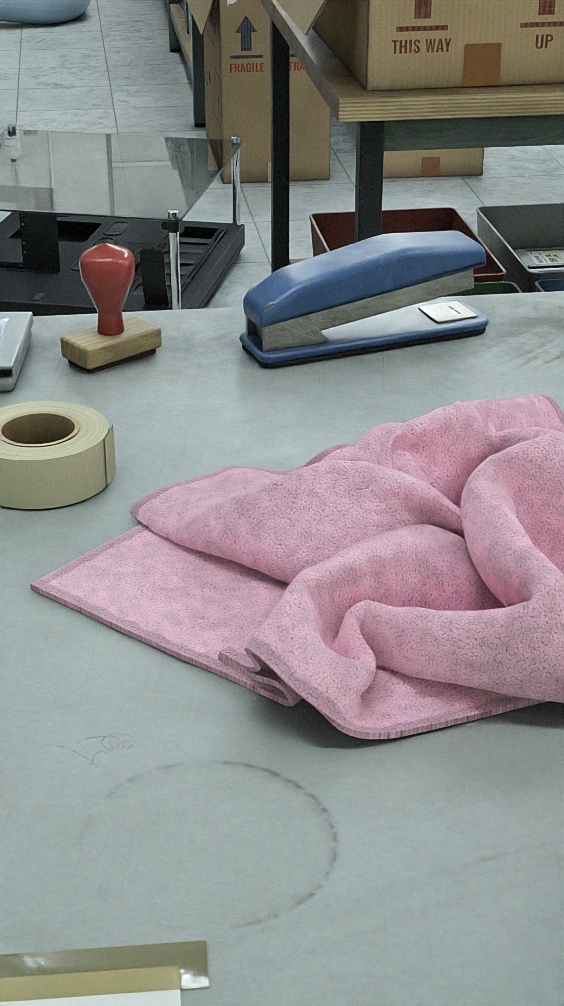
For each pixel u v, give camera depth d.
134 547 0.639
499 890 0.464
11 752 0.523
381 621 0.547
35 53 5.648
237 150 3.533
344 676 0.526
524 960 0.439
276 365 0.808
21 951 0.442
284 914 0.455
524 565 0.536
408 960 0.439
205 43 4.465
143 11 6.335
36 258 3.391
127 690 0.554
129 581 0.615
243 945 0.444
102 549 0.637
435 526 0.610
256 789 0.505
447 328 0.838
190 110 4.921
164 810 0.496
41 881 0.467
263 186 4.201
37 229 3.359
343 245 3.009
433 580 0.581
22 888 0.465
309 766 0.516
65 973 0.434
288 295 0.797
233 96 4.113
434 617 0.537
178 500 0.656
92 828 0.489
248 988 0.429
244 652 0.560
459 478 0.619
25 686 0.557
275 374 0.802
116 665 0.568
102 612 0.595
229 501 0.621
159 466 0.710
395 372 0.804
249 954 0.441
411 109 1.998
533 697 0.534
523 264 2.720
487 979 0.432
